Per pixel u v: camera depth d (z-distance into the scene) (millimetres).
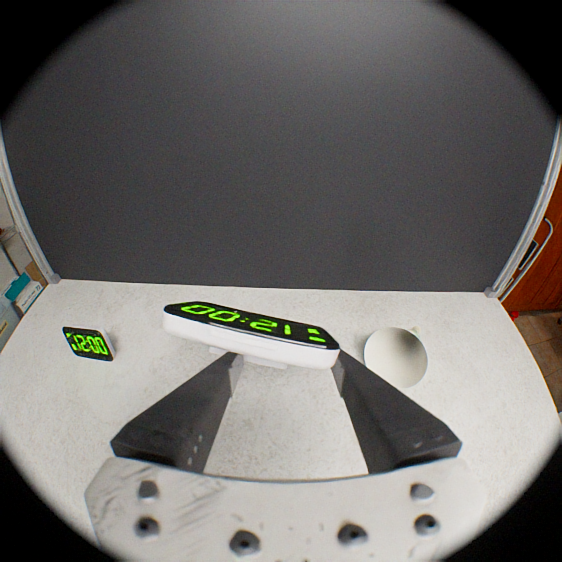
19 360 312
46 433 218
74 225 432
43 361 333
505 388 309
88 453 224
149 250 487
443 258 478
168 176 375
